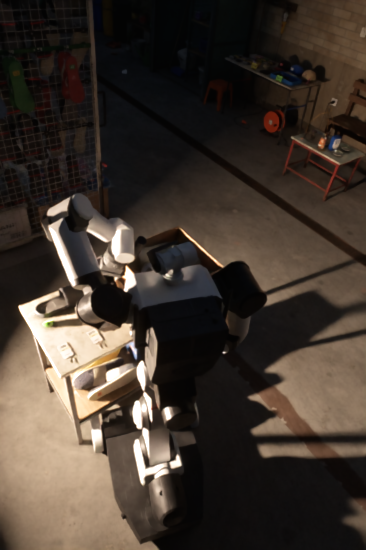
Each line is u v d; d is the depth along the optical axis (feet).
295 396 8.198
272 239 11.987
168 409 4.138
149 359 3.682
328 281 10.872
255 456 7.223
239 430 7.548
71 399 5.906
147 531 5.732
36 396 7.626
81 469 6.763
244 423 7.660
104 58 22.742
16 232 10.303
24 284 9.664
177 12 20.795
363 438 7.686
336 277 11.027
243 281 3.801
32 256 10.398
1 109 7.497
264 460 7.188
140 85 20.214
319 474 7.108
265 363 8.713
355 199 14.193
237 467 7.050
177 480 5.751
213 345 3.467
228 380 8.310
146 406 5.259
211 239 11.685
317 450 7.421
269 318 9.677
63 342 5.626
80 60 8.454
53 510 6.284
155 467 5.851
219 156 15.512
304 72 15.719
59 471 6.705
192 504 6.046
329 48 15.882
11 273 9.884
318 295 10.434
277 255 11.460
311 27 16.156
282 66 16.354
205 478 6.862
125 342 5.734
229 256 11.210
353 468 7.247
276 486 6.886
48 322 5.681
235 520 6.443
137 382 7.120
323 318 9.859
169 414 4.102
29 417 7.318
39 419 7.310
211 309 3.505
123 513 6.020
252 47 18.823
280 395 8.179
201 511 5.990
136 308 3.259
